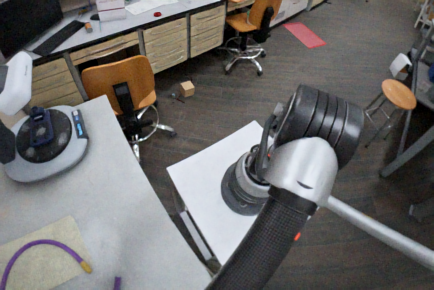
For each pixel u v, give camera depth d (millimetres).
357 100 1633
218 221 417
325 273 543
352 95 1700
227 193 456
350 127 109
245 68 2199
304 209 84
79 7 1731
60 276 261
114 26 1428
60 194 471
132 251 356
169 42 1702
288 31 2853
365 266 498
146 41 1561
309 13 3374
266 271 68
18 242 306
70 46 1208
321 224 801
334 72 2029
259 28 1834
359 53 2291
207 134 1513
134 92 1019
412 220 596
